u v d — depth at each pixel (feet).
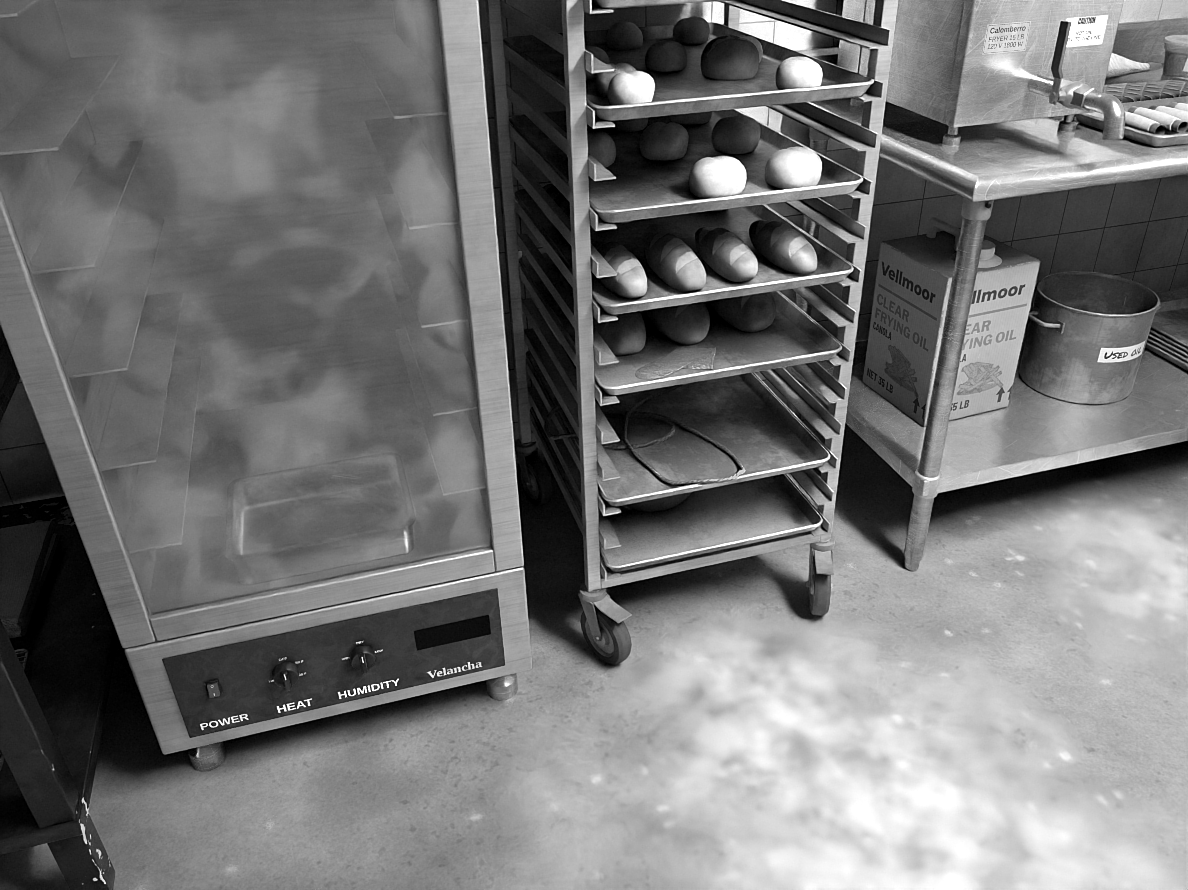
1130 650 6.339
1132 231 8.988
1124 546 7.263
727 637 6.532
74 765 4.951
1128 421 7.215
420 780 5.586
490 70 6.623
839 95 4.919
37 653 5.658
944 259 6.872
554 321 6.144
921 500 6.730
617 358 5.833
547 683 6.211
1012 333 7.064
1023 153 5.835
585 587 6.189
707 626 6.628
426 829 5.305
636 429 6.583
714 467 6.159
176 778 5.639
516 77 6.696
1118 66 7.336
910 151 5.982
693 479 5.876
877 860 5.080
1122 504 7.718
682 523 6.499
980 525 7.526
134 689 6.251
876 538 7.417
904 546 7.326
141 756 5.783
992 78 5.777
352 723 5.964
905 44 6.178
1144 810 5.301
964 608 6.722
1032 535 7.404
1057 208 8.605
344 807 5.440
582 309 5.154
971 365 7.072
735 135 5.821
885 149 6.193
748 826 5.274
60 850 4.735
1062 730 5.787
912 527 6.876
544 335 6.556
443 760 5.705
